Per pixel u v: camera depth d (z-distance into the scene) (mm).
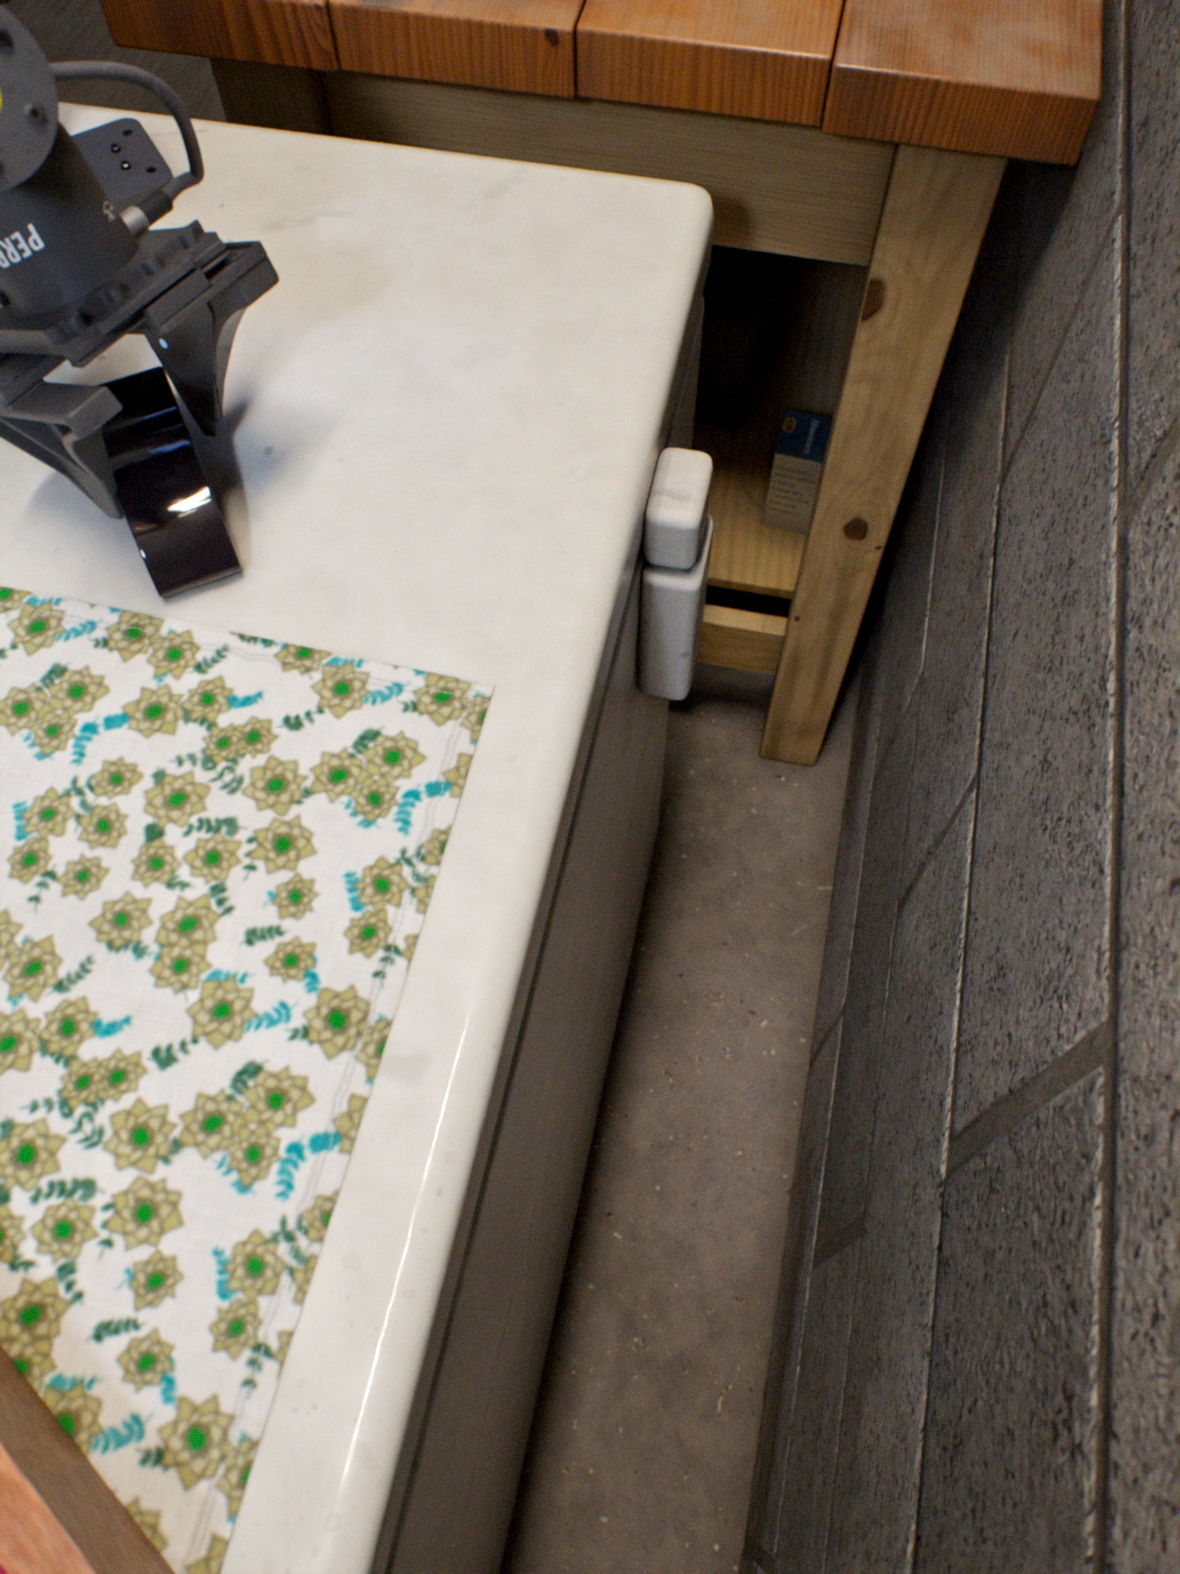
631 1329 1196
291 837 507
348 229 683
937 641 962
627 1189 1258
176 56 2161
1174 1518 304
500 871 500
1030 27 717
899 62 702
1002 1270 483
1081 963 461
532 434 611
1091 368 617
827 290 1521
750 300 1506
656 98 749
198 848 505
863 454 1014
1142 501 495
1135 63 643
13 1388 396
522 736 530
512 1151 573
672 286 662
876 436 993
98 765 524
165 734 531
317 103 845
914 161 780
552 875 530
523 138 850
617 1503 1127
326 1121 453
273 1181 443
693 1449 1147
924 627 1047
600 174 706
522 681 543
